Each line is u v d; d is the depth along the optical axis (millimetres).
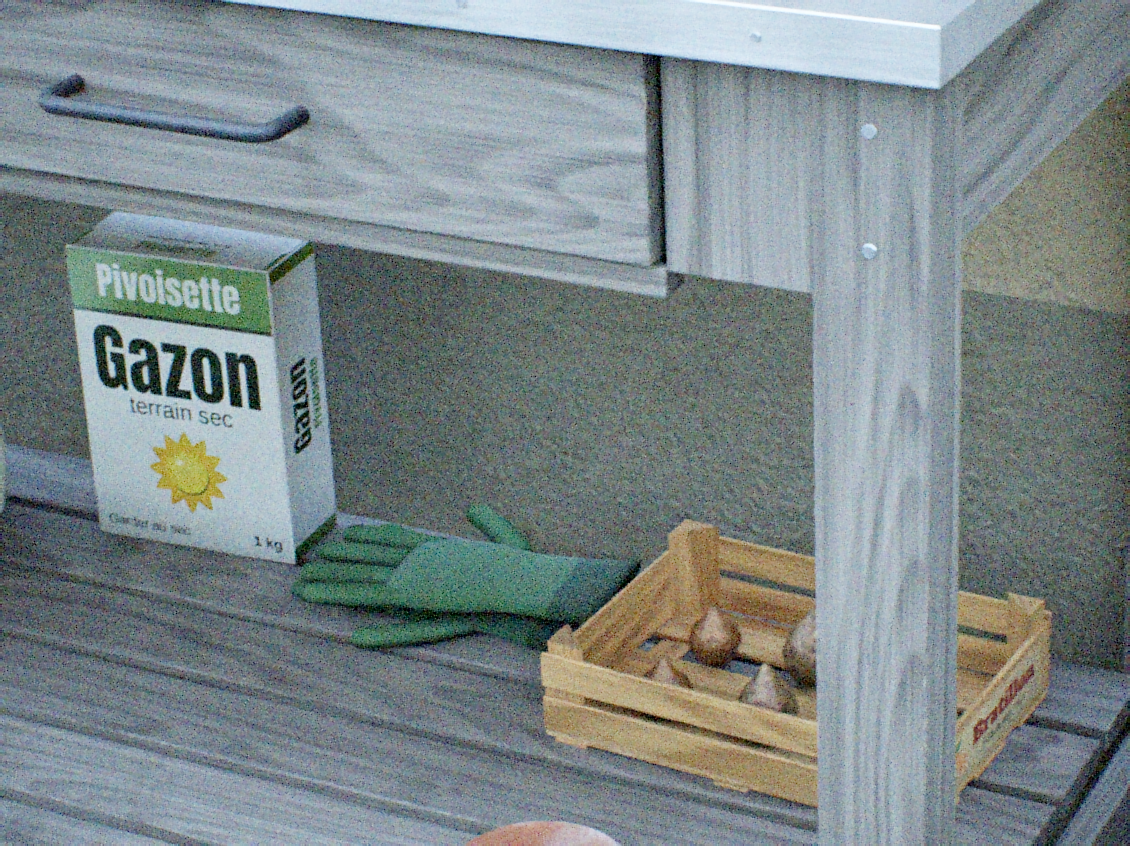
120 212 2283
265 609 2210
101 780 2006
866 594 1503
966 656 2071
